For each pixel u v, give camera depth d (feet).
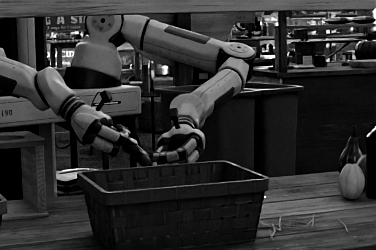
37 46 9.036
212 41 8.506
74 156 20.365
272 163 14.275
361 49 18.440
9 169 8.944
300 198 6.733
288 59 17.346
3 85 6.729
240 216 5.432
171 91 14.232
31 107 7.946
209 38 8.546
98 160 25.606
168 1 4.902
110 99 6.724
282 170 14.412
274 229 5.761
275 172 14.330
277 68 16.926
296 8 5.167
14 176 8.984
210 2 4.985
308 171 16.931
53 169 9.262
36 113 7.982
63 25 35.386
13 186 8.987
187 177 5.998
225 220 5.405
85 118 6.629
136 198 5.142
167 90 14.309
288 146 14.437
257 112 14.197
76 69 8.554
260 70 17.254
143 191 5.151
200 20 16.840
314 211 6.285
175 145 7.073
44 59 9.099
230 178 5.935
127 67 60.669
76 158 20.386
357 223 5.895
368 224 5.871
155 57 16.624
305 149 16.857
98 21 8.635
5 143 6.145
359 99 17.133
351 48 54.187
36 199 6.329
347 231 5.611
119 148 6.712
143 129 31.636
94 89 8.414
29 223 6.112
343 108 17.035
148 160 6.692
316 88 16.792
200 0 4.964
